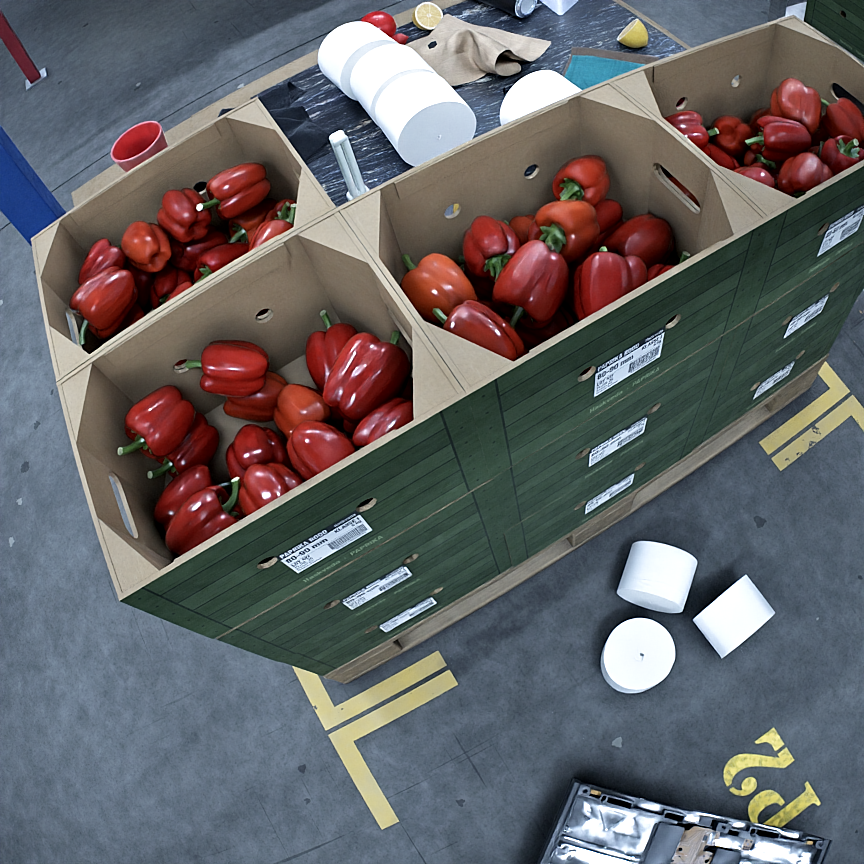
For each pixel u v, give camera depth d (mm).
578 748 1255
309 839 1245
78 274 974
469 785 1256
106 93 2475
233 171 951
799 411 1463
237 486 772
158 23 2676
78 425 751
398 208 863
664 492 1443
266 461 853
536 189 962
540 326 839
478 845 1199
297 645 1022
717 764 1189
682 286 738
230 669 1424
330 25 2367
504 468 879
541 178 948
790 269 867
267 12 2507
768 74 980
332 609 969
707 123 1020
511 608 1395
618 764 1227
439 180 858
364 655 1257
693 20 2104
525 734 1283
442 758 1287
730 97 990
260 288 850
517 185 936
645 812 1050
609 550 1412
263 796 1296
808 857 957
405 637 1381
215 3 2647
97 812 1311
